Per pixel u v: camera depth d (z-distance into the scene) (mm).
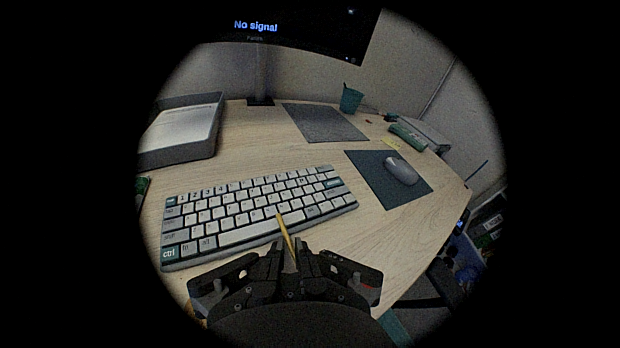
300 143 328
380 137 490
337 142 376
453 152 907
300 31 194
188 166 203
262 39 182
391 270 174
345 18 195
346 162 321
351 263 97
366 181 289
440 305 229
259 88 402
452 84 760
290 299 59
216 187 173
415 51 551
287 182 211
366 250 188
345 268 92
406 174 303
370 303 69
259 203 176
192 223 132
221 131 290
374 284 76
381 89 701
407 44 507
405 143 530
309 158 297
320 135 371
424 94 866
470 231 676
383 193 276
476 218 743
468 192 423
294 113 434
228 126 310
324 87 574
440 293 215
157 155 161
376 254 187
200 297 52
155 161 166
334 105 621
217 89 391
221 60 327
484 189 728
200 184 189
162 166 181
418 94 844
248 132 311
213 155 235
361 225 215
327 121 450
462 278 740
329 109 547
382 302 142
